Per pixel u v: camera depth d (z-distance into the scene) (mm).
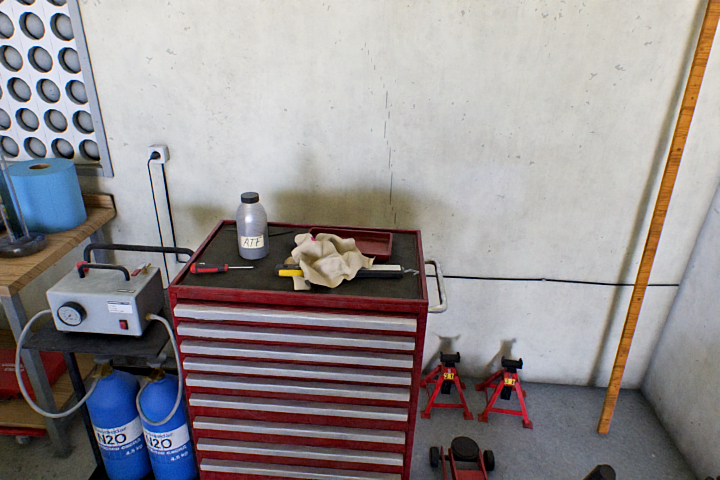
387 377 1298
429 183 2055
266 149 2040
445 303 1349
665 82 1814
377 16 1784
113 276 1466
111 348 1400
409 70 1860
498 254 2181
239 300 1274
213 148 2054
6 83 2024
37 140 2144
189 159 2084
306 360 1291
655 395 2323
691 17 1714
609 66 1804
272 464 1516
